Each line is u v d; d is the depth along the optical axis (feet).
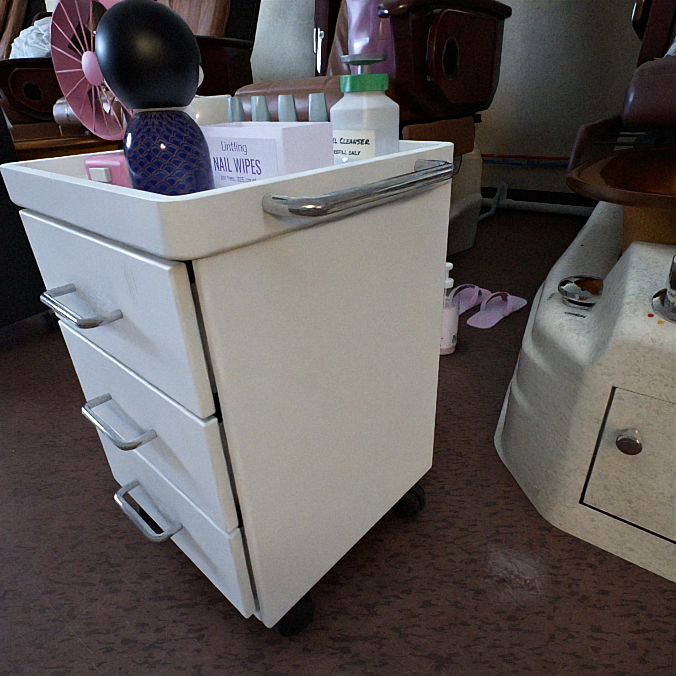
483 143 7.602
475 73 4.257
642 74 2.824
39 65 7.840
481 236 6.476
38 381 3.579
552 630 1.802
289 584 1.606
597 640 1.763
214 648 1.795
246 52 6.633
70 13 1.390
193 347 1.094
